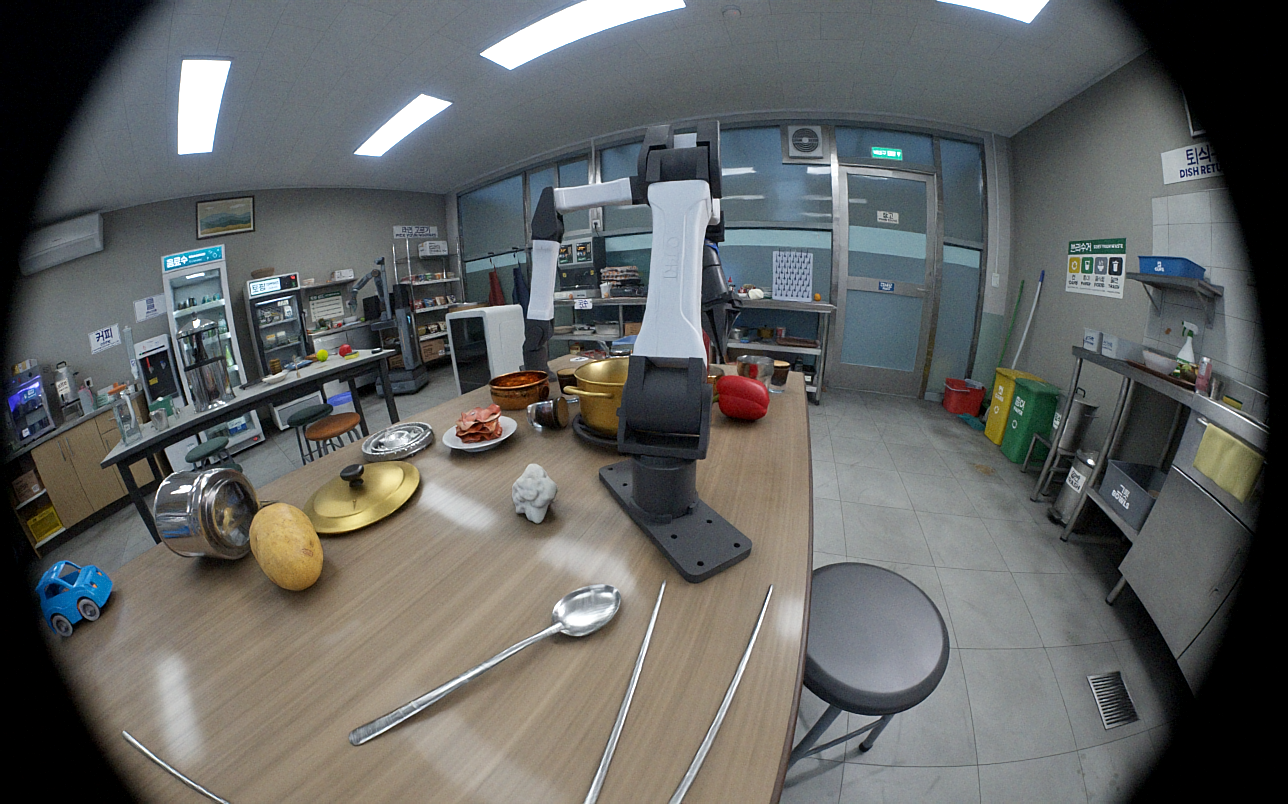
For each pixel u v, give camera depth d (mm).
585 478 414
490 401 705
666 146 331
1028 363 1778
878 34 1045
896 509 1355
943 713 488
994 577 833
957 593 837
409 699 148
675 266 307
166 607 120
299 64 854
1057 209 1142
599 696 168
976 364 2352
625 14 1231
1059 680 361
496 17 1131
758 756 124
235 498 243
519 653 195
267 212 2177
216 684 93
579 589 245
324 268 3028
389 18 862
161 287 1291
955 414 2342
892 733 499
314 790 70
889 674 343
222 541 190
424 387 3714
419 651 185
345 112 1573
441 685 156
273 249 2378
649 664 190
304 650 157
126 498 934
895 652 375
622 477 395
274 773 65
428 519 332
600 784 115
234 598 172
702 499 365
